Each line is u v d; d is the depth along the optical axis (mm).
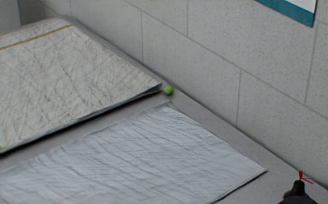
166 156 1369
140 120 1480
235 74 1439
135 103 1551
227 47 1424
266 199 1272
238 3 1337
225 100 1509
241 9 1336
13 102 1518
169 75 1668
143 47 1719
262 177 1331
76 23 1911
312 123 1297
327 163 1307
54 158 1343
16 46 1757
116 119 1488
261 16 1295
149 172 1319
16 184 1270
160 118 1494
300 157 1369
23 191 1252
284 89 1325
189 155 1377
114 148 1385
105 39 1876
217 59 1472
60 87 1586
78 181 1286
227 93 1492
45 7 2128
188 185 1291
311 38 1207
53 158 1343
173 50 1606
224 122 1499
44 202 1228
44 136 1417
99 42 1791
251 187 1301
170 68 1651
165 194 1264
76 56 1721
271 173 1343
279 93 1343
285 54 1282
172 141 1418
